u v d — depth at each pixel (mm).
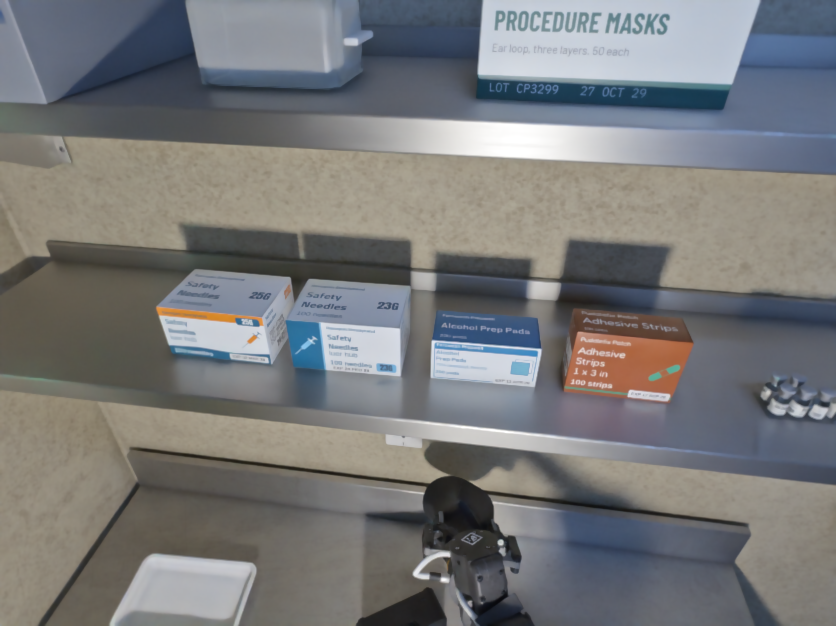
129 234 786
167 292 745
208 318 587
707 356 631
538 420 543
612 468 929
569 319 694
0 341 649
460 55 569
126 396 587
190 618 902
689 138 346
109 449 1071
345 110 376
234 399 567
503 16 372
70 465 968
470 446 950
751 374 604
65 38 401
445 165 654
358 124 372
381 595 940
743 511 944
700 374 604
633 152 356
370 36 453
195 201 736
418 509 1035
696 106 383
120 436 1088
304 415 562
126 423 1059
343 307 592
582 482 962
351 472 1045
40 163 690
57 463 936
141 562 989
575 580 964
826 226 630
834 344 652
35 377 594
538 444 535
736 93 429
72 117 401
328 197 703
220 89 432
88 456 1012
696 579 967
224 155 689
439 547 716
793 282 677
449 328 582
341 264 754
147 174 722
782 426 537
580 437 524
